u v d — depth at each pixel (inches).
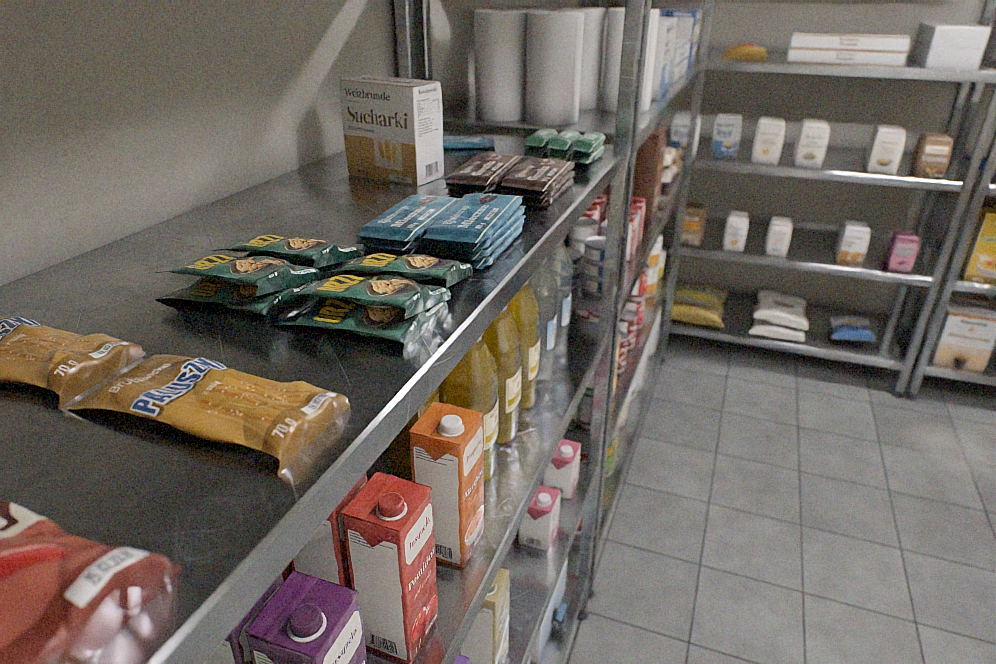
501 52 58.28
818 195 126.54
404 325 24.12
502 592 43.32
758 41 119.26
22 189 29.20
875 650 73.36
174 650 13.42
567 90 58.35
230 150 40.42
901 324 129.68
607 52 63.94
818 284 133.48
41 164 29.80
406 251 31.47
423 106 40.54
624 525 89.84
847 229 110.10
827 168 107.70
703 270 140.49
